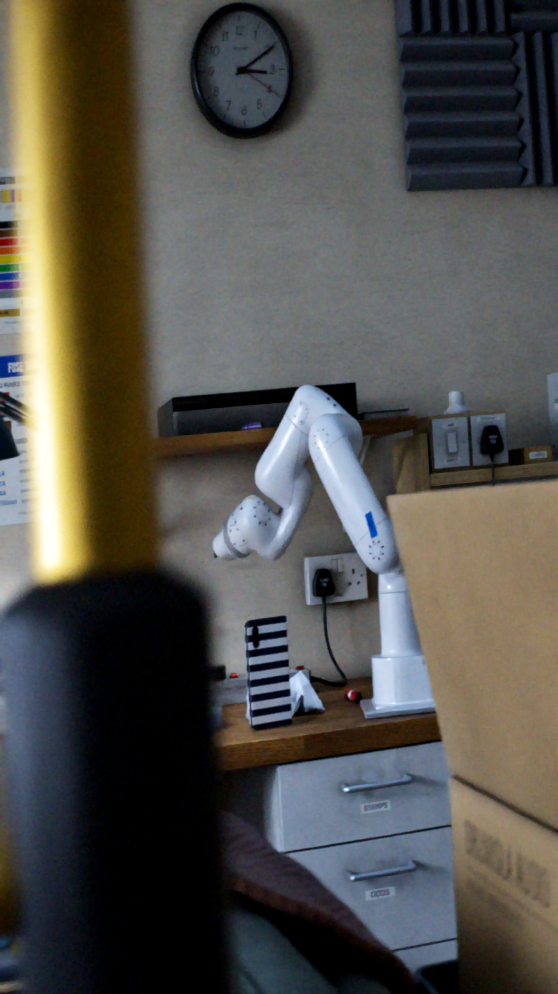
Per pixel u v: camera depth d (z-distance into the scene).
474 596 0.825
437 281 3.215
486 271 3.243
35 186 0.186
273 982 0.692
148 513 0.189
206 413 3.089
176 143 3.084
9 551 2.988
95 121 0.185
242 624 3.100
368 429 2.840
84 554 0.184
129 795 0.177
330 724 2.551
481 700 0.859
